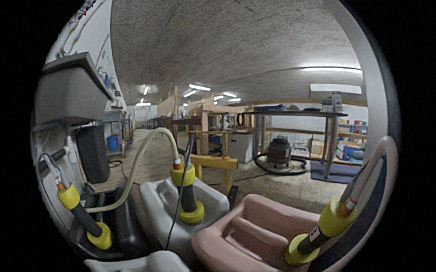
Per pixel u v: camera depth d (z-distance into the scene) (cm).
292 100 135.3
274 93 572.9
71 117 14.6
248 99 824.3
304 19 55.7
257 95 667.0
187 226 19.6
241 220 17.5
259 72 314.6
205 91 587.5
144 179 90.4
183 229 18.0
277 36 125.2
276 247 9.8
